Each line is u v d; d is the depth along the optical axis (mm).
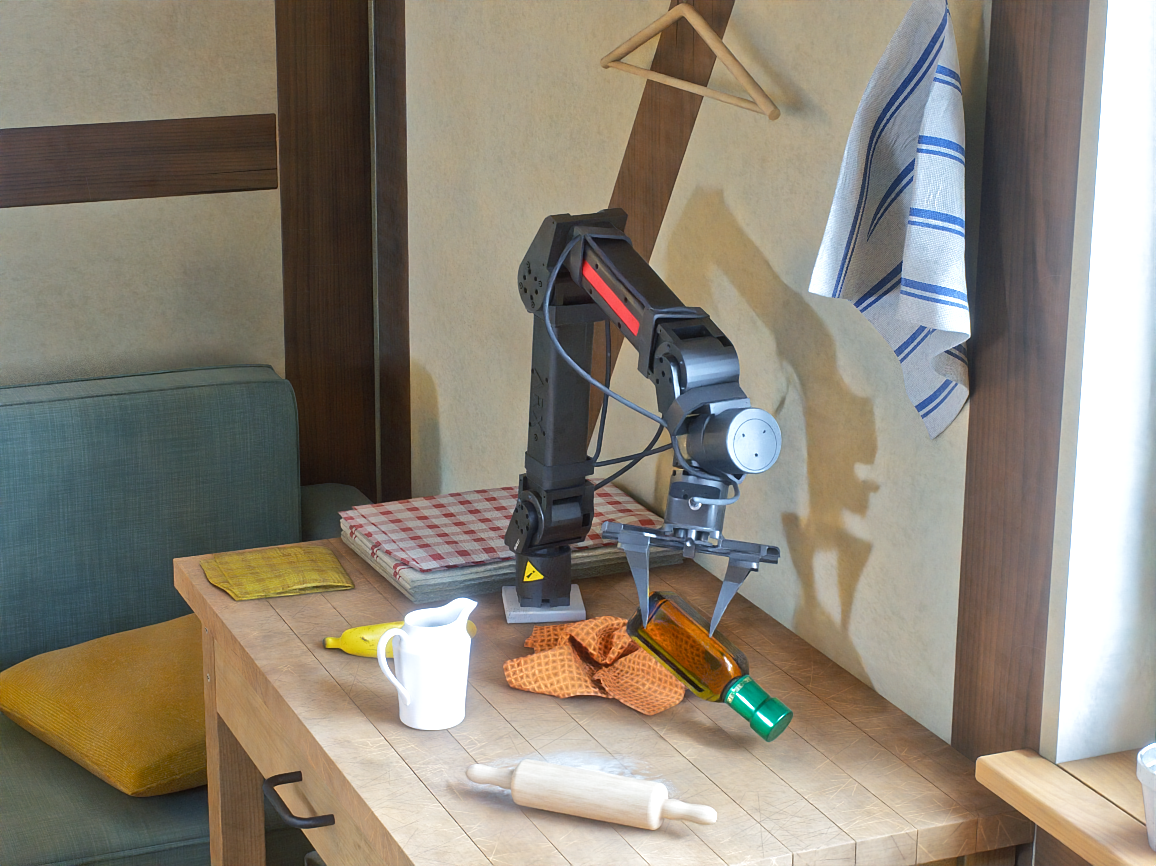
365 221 3800
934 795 2230
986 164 2170
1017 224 2134
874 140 2210
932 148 2117
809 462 2547
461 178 3430
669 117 2772
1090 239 2037
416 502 2903
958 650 2304
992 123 2154
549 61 3086
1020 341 2149
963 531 2273
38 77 3544
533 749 2321
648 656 2458
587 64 2975
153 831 3021
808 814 2189
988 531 2232
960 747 2320
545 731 2362
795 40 2477
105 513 3428
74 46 3553
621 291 2394
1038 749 2194
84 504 3411
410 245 3666
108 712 3076
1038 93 2083
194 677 3147
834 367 2474
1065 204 2063
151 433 3420
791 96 2498
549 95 3098
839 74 2401
